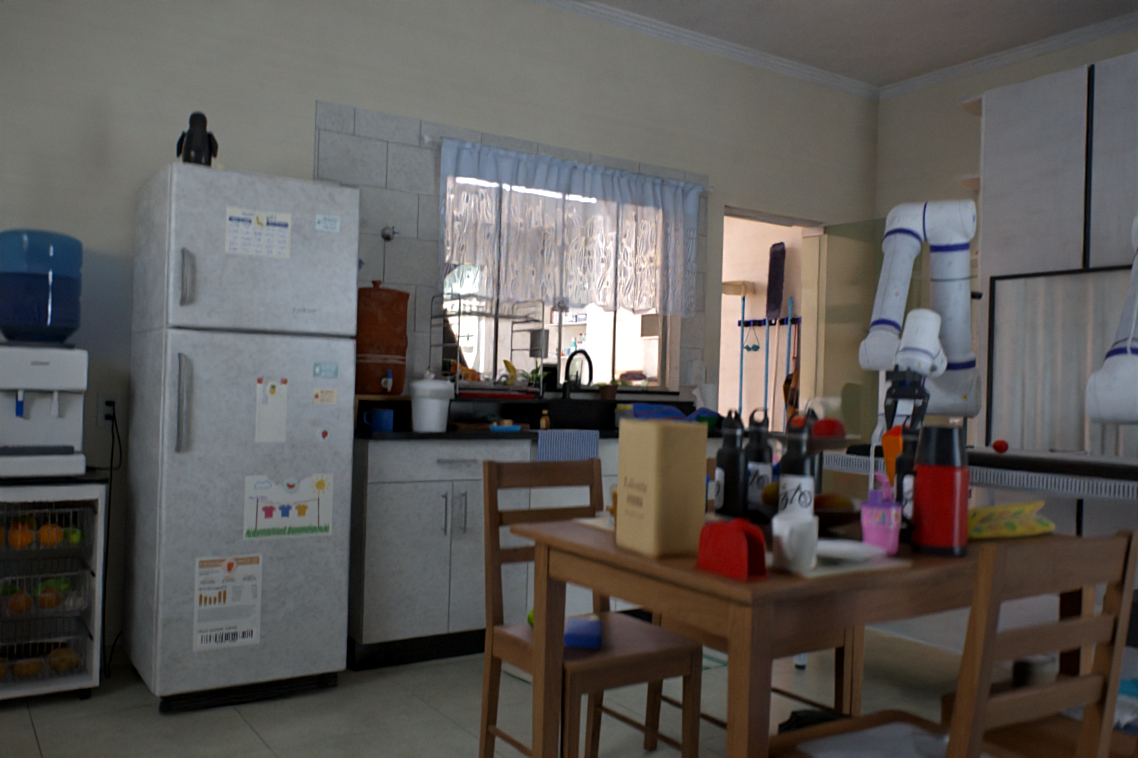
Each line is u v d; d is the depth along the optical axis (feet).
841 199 18.812
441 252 13.878
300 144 12.901
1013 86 14.867
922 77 18.345
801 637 8.639
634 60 15.979
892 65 17.836
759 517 7.765
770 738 5.798
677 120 16.503
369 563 11.565
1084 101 13.935
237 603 10.230
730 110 17.175
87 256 11.496
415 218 13.808
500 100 14.584
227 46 12.364
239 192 10.196
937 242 10.744
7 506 11.010
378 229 13.498
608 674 7.459
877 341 10.076
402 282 13.706
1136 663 10.334
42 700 10.389
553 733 7.243
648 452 6.184
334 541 10.813
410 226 13.767
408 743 9.462
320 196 10.681
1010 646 4.626
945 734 5.955
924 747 5.486
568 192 15.054
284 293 10.472
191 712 10.153
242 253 10.220
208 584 10.064
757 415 21.213
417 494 11.902
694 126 16.715
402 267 13.704
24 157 11.123
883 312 10.259
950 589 6.408
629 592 6.345
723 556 5.616
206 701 10.186
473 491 12.333
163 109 11.947
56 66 11.294
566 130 15.250
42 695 10.549
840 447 7.123
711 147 16.936
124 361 11.733
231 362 10.169
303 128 12.921
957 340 10.869
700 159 16.799
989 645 4.499
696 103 16.734
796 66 17.898
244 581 10.268
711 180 16.944
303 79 12.914
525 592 12.779
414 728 9.876
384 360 12.503
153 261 10.577
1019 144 14.757
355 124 13.296
